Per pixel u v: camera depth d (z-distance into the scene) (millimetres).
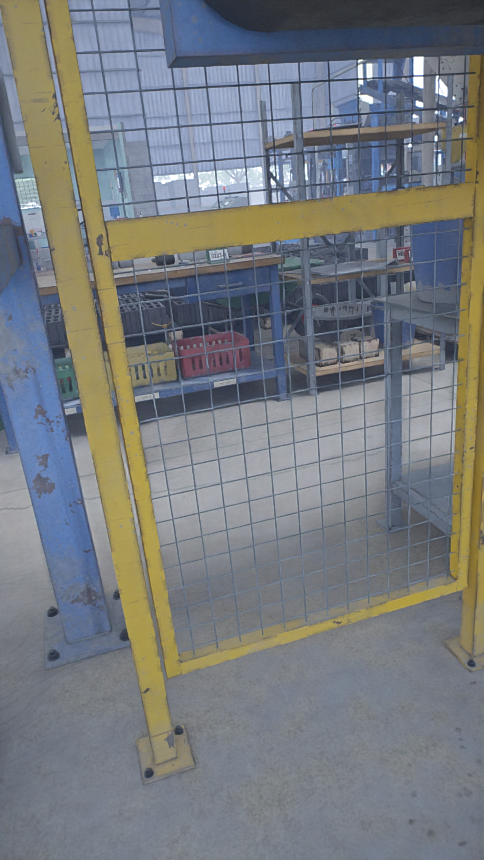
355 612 1282
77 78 812
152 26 25672
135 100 17860
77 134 834
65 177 829
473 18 764
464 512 1283
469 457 1238
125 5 17008
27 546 2125
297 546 1954
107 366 3155
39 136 804
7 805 1182
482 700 1307
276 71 27962
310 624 1257
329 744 1241
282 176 17032
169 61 755
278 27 714
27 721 1377
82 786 1205
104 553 2030
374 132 3022
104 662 1534
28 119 794
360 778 1163
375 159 12012
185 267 3022
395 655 1458
